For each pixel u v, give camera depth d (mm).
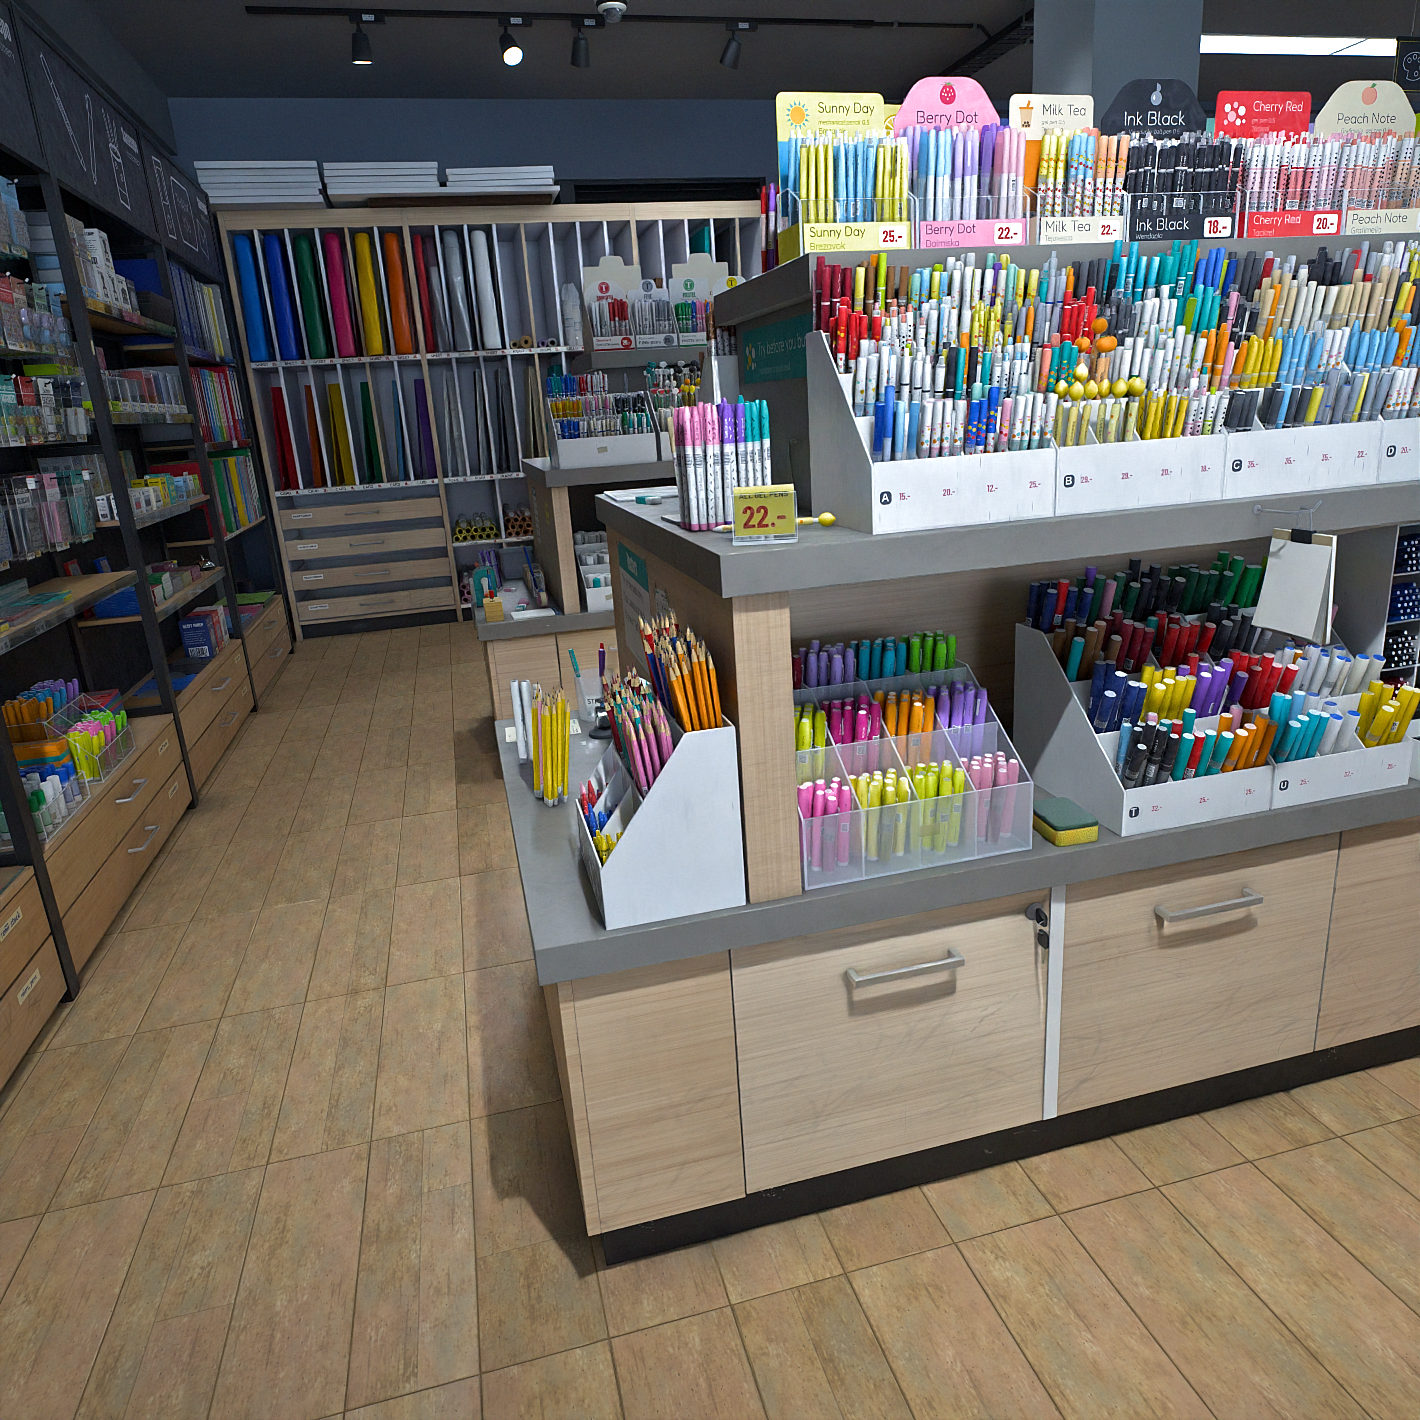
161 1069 1980
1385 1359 1245
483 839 2960
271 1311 1419
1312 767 1462
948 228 1424
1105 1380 1242
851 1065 1406
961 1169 1580
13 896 2047
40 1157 1757
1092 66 3651
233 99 5710
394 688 4719
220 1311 1424
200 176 5055
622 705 1245
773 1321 1352
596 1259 1469
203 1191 1653
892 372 1223
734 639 1188
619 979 1277
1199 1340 1286
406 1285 1446
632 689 1367
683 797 1226
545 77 5716
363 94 5799
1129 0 3622
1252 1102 1695
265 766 3738
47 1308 1448
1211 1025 1561
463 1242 1515
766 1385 1265
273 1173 1683
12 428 2430
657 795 1217
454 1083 1880
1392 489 1353
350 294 6088
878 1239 1471
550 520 3260
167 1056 2020
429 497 6480
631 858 1230
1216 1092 1678
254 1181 1667
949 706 1430
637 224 5934
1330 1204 1480
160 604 3399
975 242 1438
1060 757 1531
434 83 5692
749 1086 1371
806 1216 1521
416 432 6386
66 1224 1602
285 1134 1774
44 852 2206
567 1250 1488
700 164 6422
